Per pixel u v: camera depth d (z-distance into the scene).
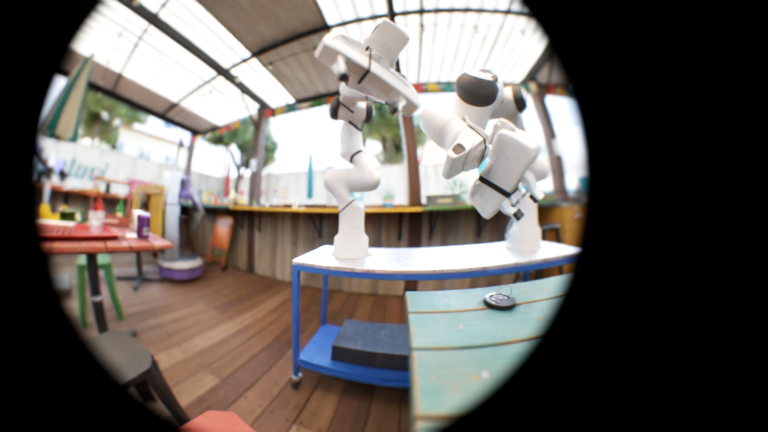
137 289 1.155
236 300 1.496
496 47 1.152
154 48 1.435
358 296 1.708
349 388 0.552
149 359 0.254
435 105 0.344
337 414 0.403
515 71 1.314
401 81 0.281
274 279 2.209
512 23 0.783
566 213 0.643
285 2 1.225
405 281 1.593
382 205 1.702
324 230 2.055
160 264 1.576
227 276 2.107
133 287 1.120
